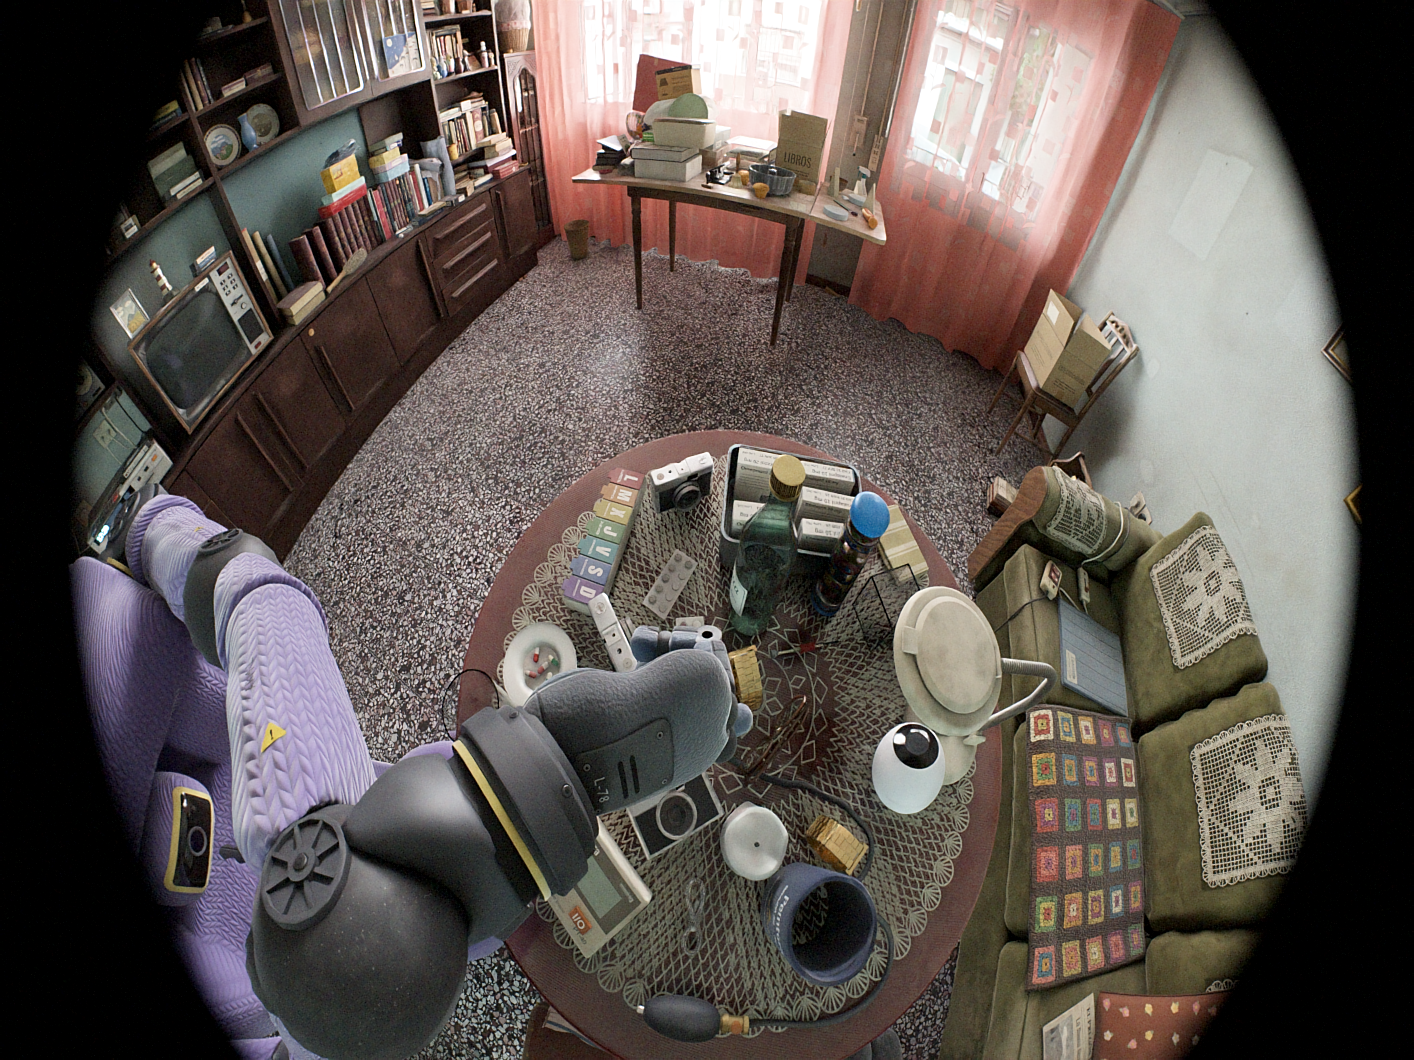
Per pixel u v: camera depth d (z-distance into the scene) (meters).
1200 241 0.750
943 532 1.654
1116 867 0.542
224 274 0.679
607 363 2.079
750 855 0.359
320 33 0.654
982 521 1.712
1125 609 0.908
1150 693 0.711
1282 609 0.408
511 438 1.750
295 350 1.105
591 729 0.126
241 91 0.484
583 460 1.706
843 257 2.575
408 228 1.548
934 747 0.396
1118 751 0.710
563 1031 0.424
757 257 2.607
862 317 2.615
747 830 0.370
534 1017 0.434
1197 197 0.720
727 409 1.941
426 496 1.539
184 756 0.147
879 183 1.994
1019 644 0.985
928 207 2.016
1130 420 1.277
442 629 1.243
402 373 1.841
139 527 0.125
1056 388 1.574
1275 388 0.467
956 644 0.325
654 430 1.829
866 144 1.978
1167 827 0.495
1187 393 0.903
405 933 0.057
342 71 0.845
